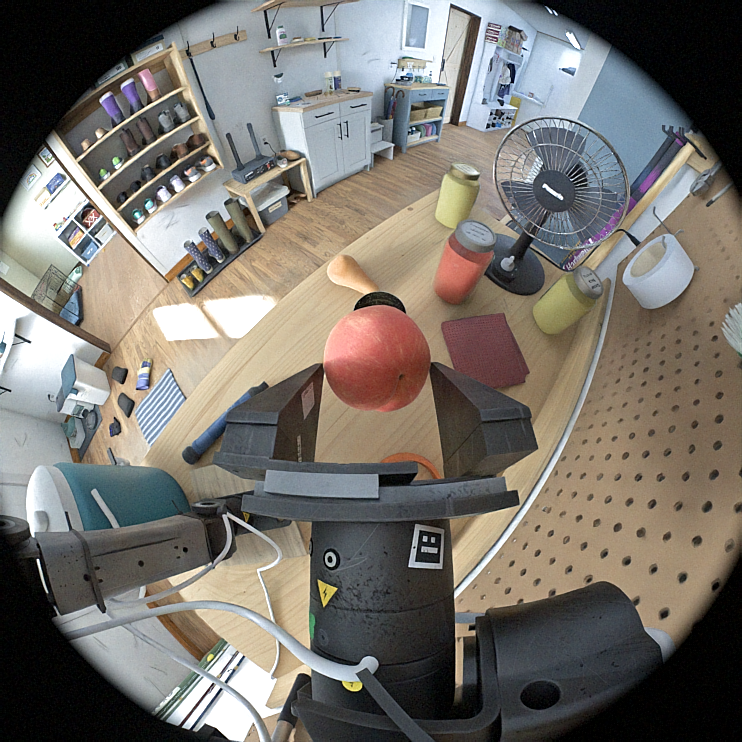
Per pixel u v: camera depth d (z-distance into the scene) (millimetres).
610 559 102
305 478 77
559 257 892
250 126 1009
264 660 261
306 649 51
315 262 1603
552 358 467
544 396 442
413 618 54
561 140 205
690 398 105
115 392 1291
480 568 269
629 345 245
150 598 102
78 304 1480
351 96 1112
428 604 59
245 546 337
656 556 66
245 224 1497
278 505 71
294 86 1018
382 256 533
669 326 167
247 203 1407
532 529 218
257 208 1501
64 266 1548
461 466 113
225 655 585
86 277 1724
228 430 90
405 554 68
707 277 104
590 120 327
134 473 280
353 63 1050
